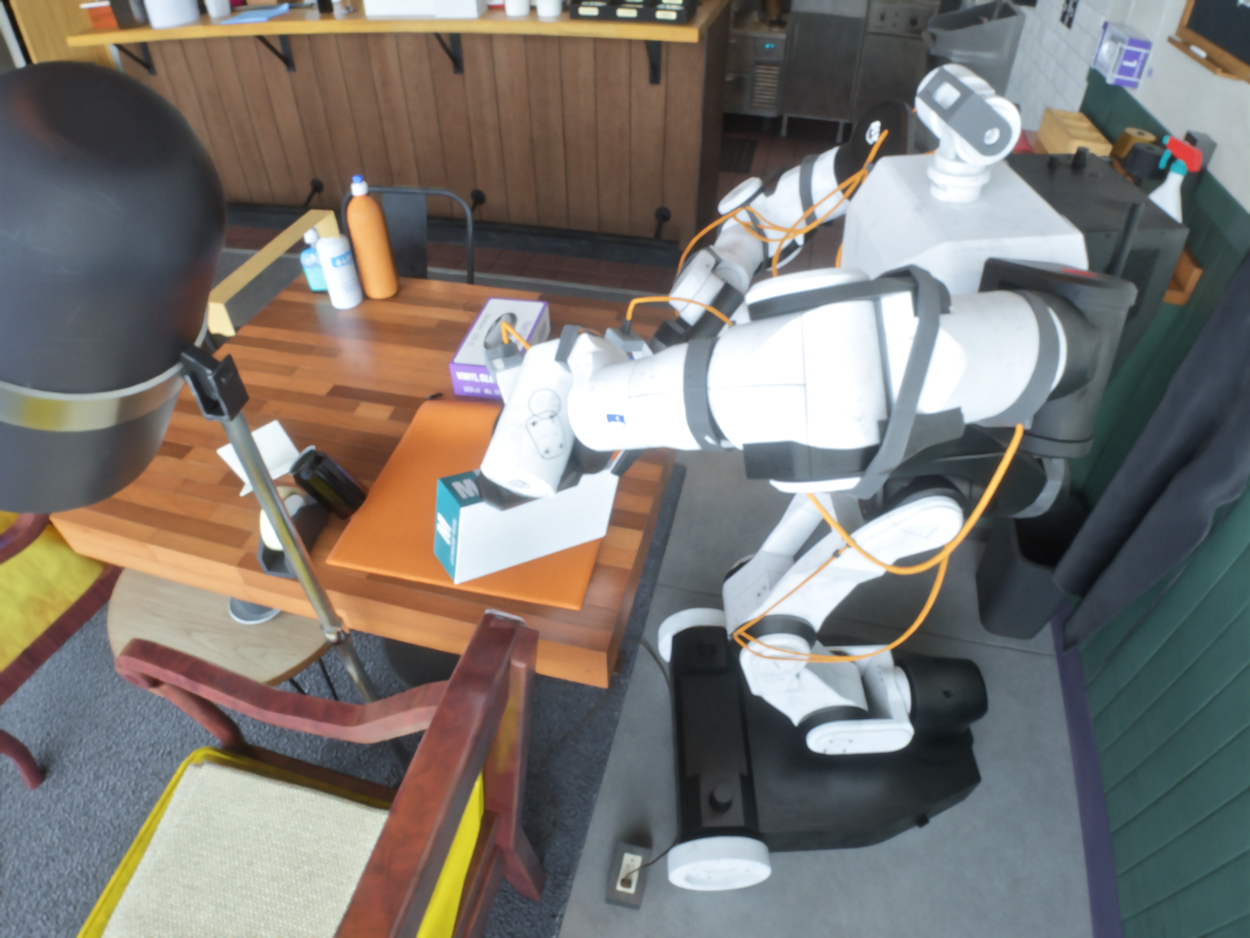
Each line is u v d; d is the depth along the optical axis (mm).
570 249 3319
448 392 1374
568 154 2997
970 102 591
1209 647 1189
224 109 3186
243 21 2652
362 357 1458
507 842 1147
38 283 484
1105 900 1324
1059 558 1825
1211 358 1064
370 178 3283
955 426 438
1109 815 1399
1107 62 1807
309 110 3104
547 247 3339
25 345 519
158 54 3046
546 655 1010
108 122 503
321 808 1091
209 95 3147
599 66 2718
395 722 904
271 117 3166
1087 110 2117
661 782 1593
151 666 1031
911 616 1914
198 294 612
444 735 638
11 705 1654
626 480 1205
